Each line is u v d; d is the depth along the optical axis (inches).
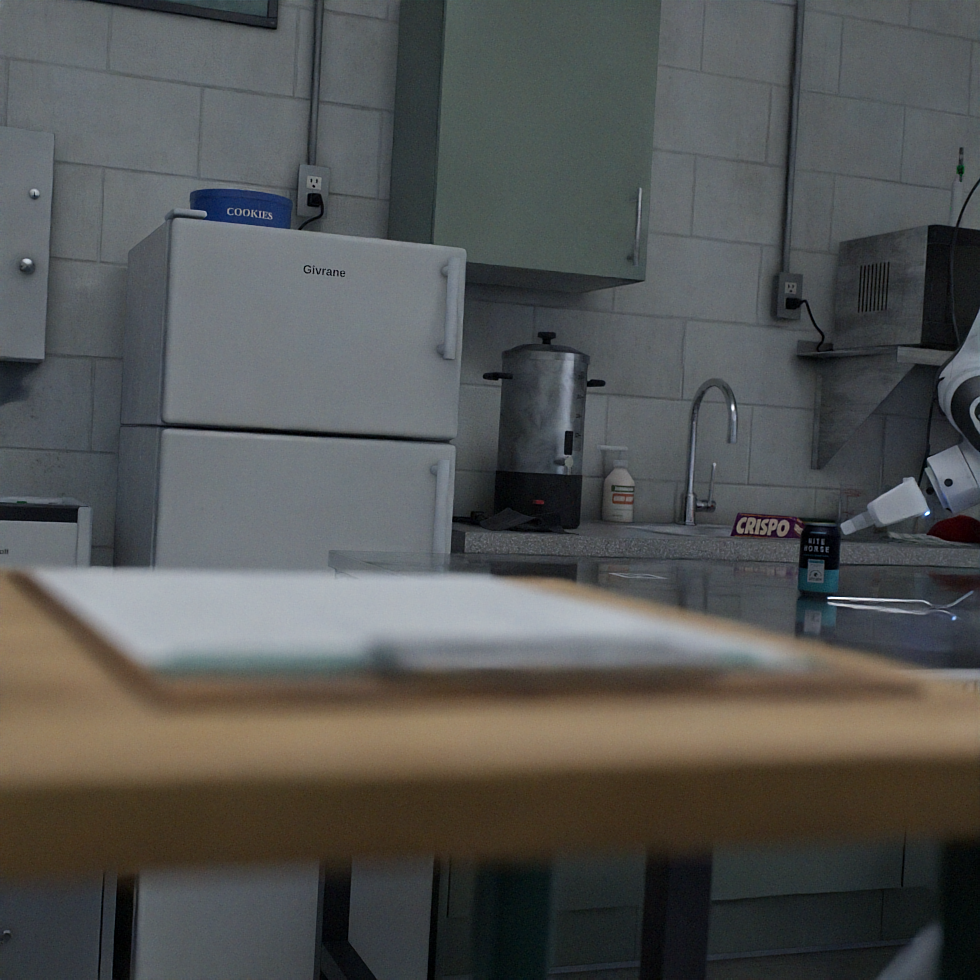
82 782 11.51
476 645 16.20
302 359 105.07
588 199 126.21
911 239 137.63
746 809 13.67
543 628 20.74
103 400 125.13
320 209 129.29
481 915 29.52
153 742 12.45
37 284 117.18
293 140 130.04
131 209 125.30
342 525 106.64
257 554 104.50
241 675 15.41
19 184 116.38
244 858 11.99
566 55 124.92
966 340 83.94
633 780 13.24
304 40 130.03
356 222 132.41
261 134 129.01
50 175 117.19
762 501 148.73
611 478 139.69
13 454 122.70
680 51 143.32
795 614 73.16
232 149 128.15
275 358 104.37
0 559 105.49
